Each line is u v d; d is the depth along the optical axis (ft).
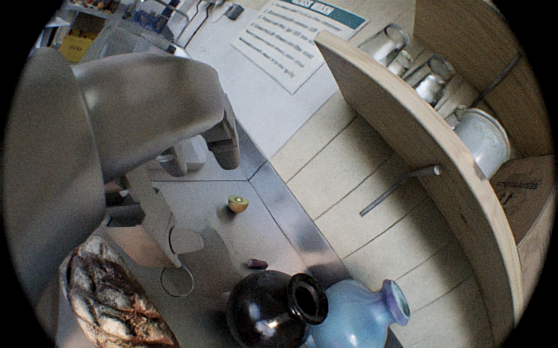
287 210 1.765
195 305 0.749
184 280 0.809
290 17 1.723
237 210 1.405
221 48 2.390
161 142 0.164
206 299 0.818
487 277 0.515
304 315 0.581
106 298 0.292
